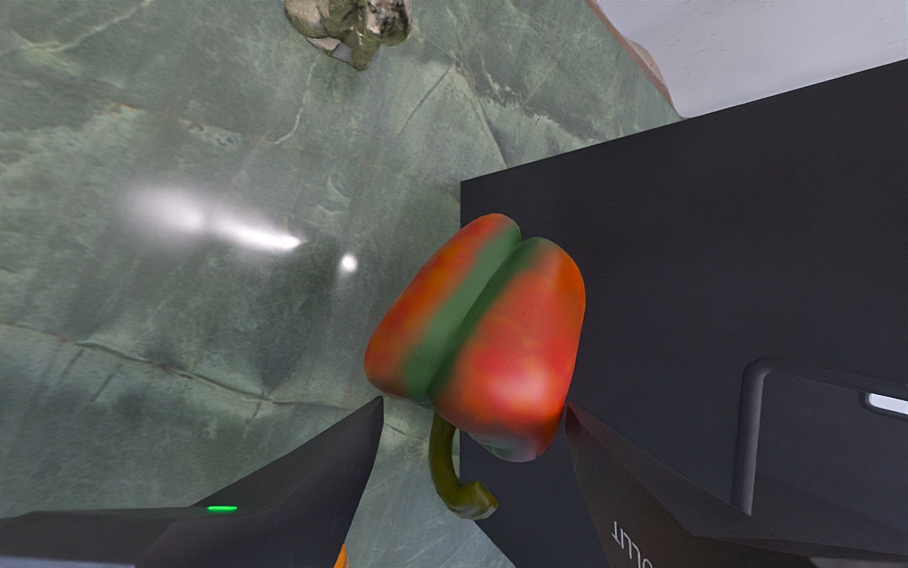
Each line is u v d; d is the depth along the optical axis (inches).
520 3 13.82
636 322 7.66
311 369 10.54
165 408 8.68
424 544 13.40
